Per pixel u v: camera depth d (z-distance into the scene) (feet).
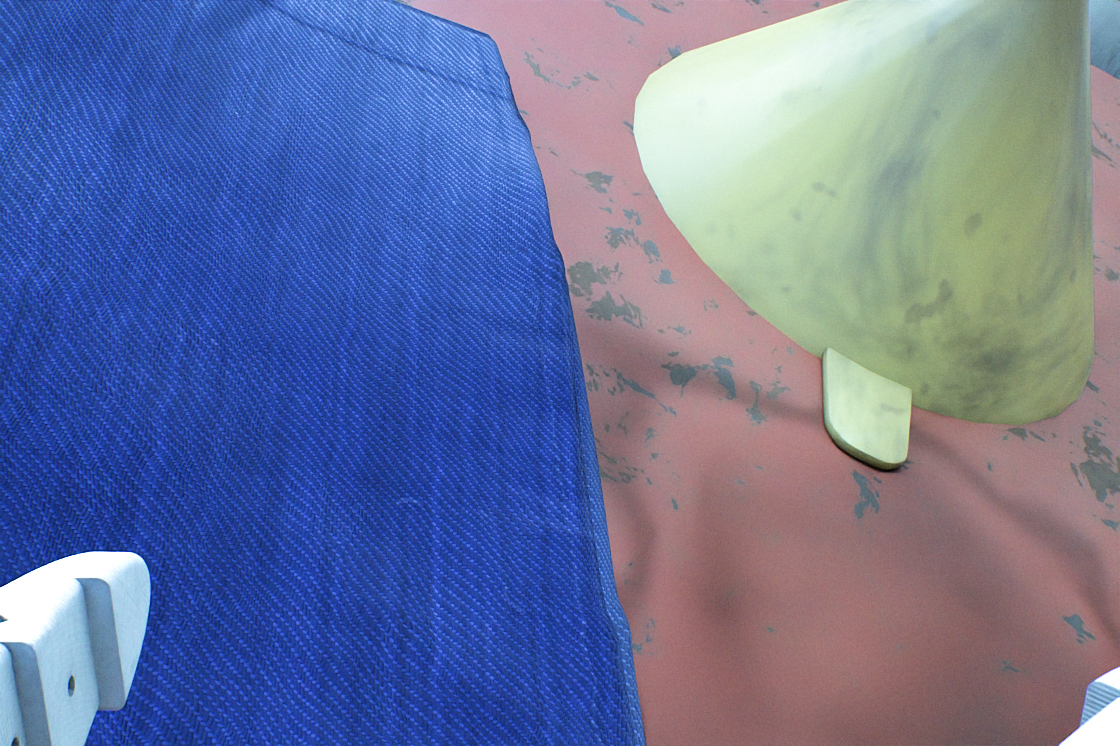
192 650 0.684
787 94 1.163
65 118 0.862
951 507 1.059
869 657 0.912
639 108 1.255
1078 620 1.032
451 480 0.833
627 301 1.062
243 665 0.691
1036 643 0.993
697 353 1.055
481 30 1.239
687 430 0.989
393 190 0.996
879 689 0.897
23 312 0.759
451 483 0.831
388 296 0.918
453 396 0.881
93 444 0.734
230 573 0.723
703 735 0.811
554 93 1.220
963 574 1.011
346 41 1.102
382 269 0.933
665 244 1.135
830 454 1.040
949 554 1.020
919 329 1.120
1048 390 1.190
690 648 0.852
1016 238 1.133
